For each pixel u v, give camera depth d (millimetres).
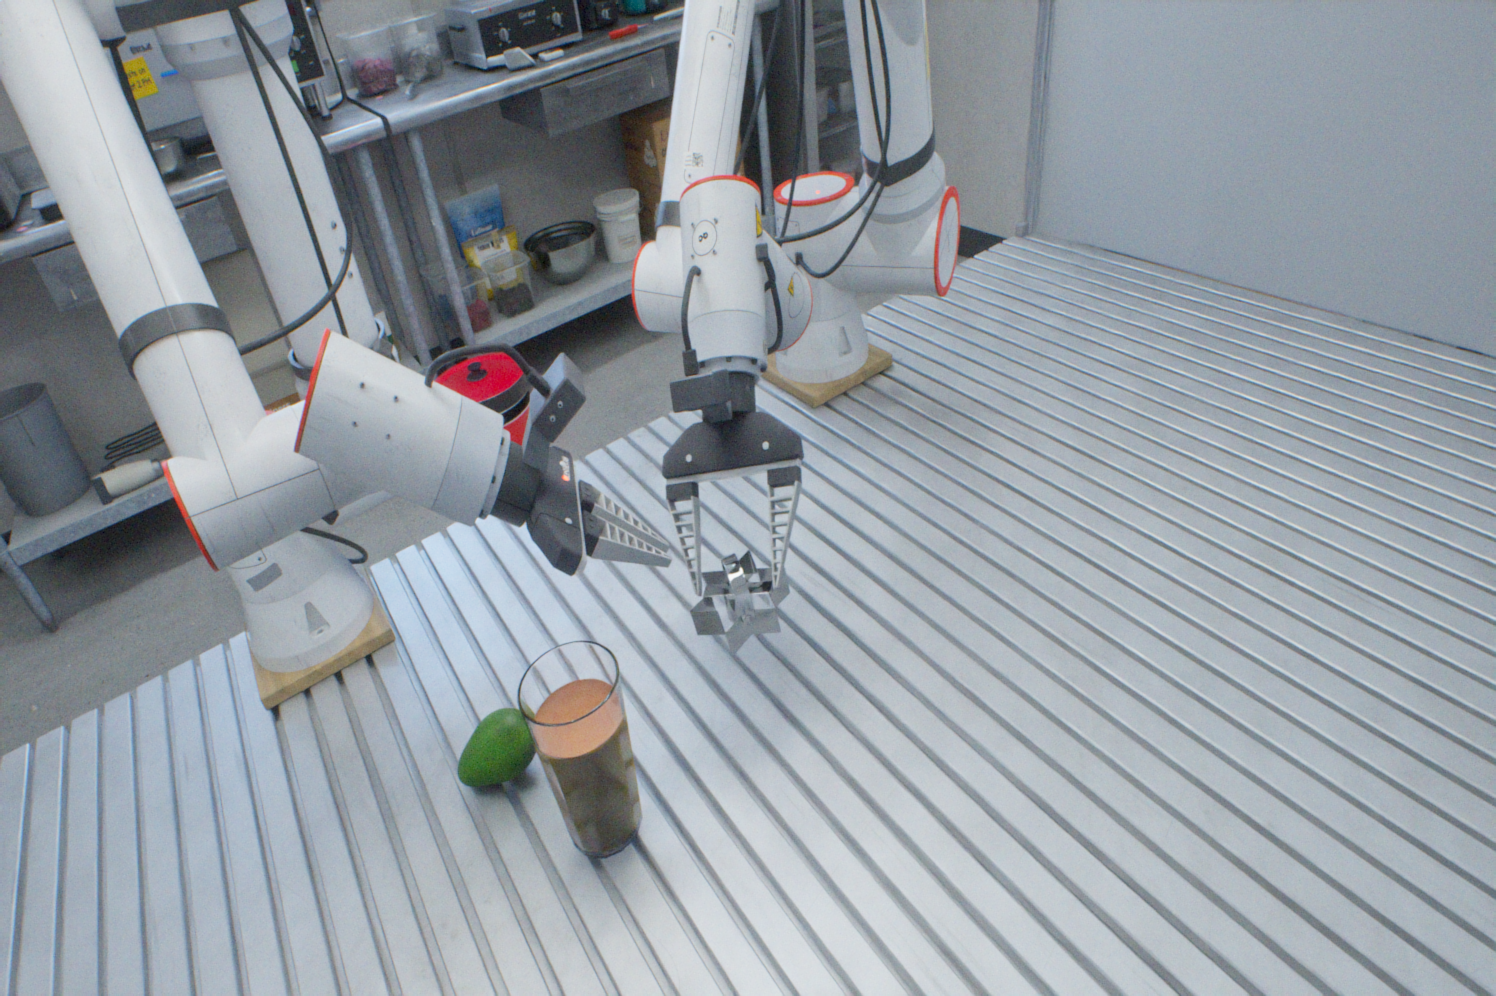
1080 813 706
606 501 745
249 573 929
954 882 680
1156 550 916
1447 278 1078
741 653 908
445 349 3410
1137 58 1312
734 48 878
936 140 3457
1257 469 985
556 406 636
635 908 711
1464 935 590
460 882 774
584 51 2799
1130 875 662
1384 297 1145
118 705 1019
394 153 3043
